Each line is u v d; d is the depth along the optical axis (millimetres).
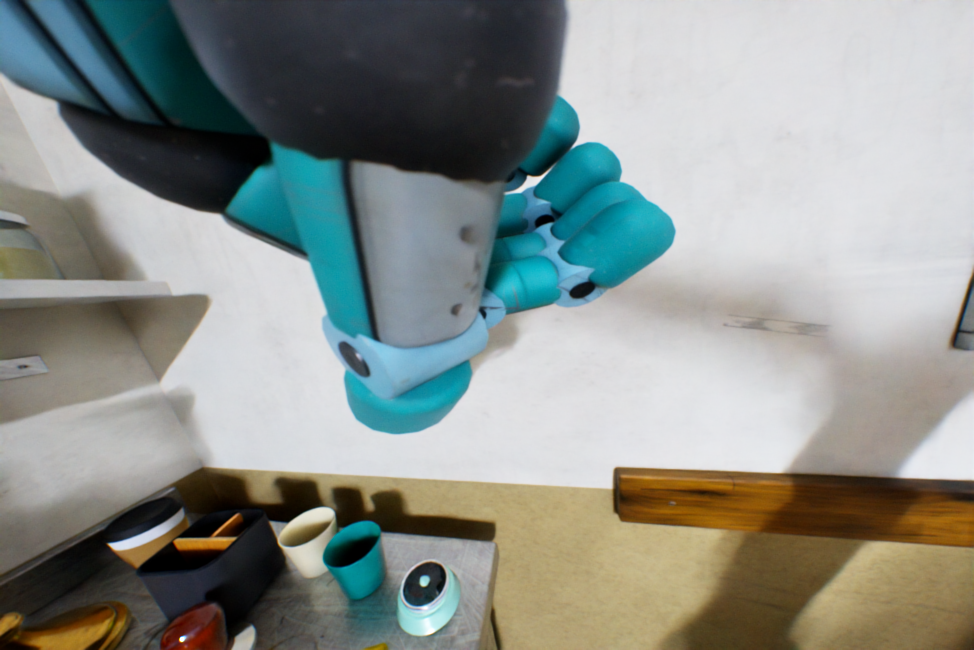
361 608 295
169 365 438
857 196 236
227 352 409
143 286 307
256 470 477
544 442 362
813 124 228
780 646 395
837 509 301
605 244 62
